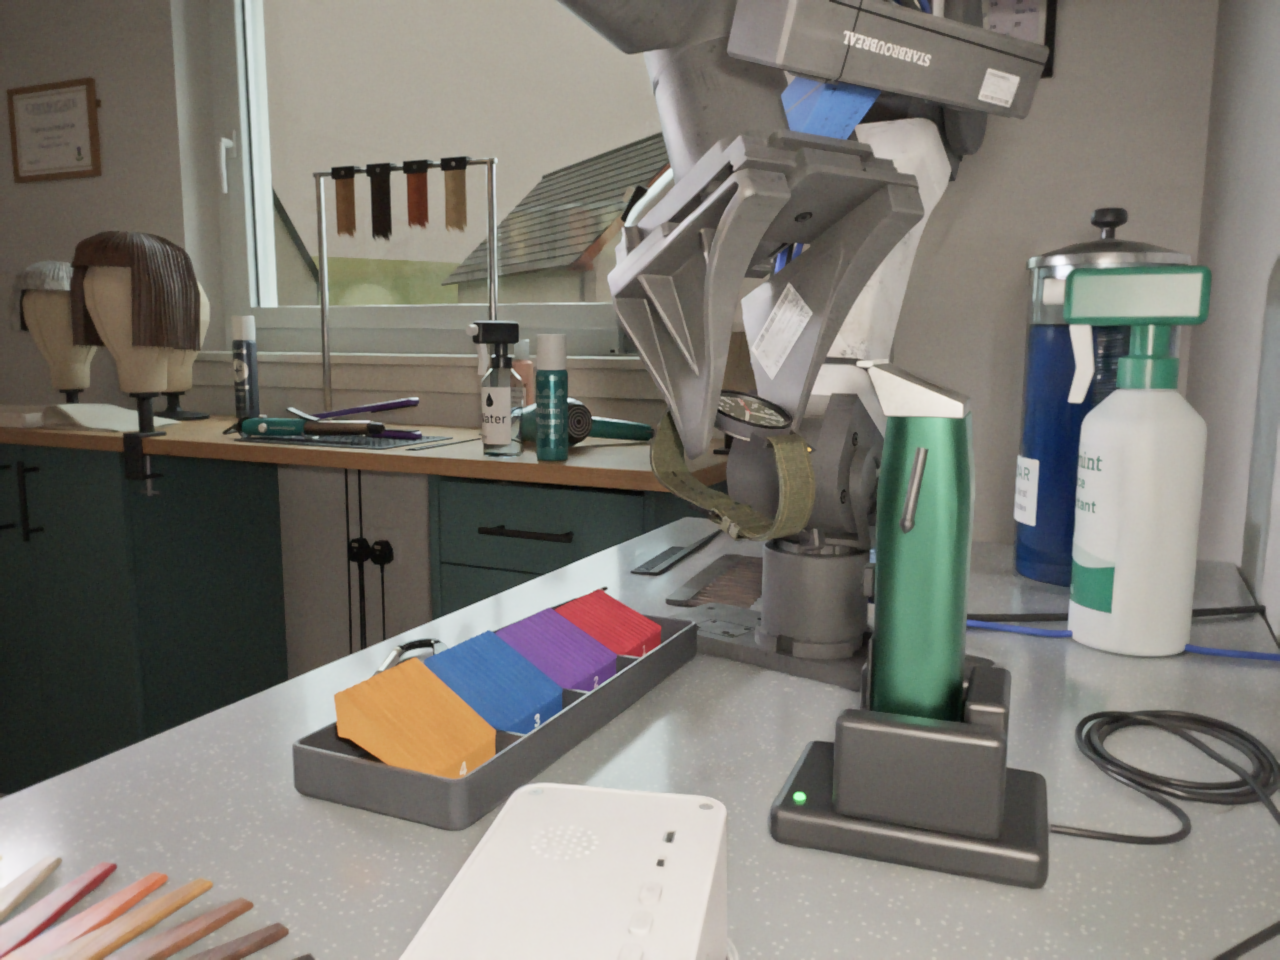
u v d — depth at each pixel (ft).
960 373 5.937
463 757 1.412
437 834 1.295
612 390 6.859
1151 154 5.382
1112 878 1.196
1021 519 2.603
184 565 7.173
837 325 1.431
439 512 5.646
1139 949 1.057
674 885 0.883
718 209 1.248
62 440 6.569
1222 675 1.921
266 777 1.459
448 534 5.628
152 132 8.358
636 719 1.687
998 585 2.613
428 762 1.355
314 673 1.909
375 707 1.397
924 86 1.155
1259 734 1.634
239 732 1.624
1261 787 1.371
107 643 6.950
